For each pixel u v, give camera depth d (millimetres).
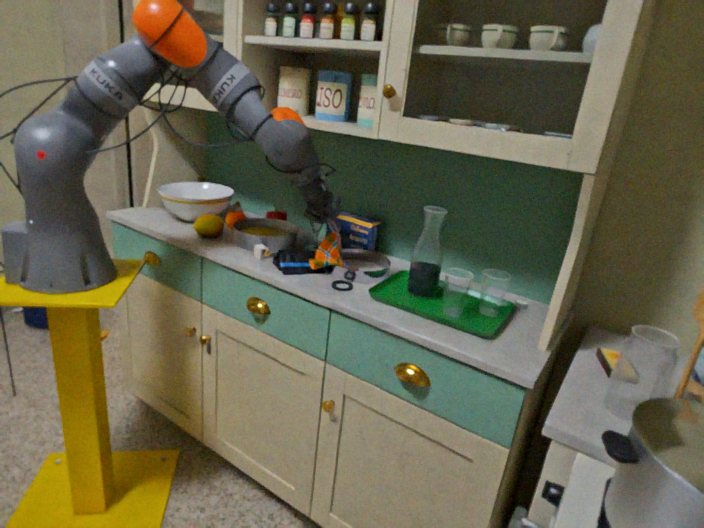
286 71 1472
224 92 1168
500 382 1040
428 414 1170
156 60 1193
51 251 1201
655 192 1182
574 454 873
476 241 1460
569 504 733
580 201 1015
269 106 1580
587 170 970
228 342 1574
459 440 1136
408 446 1240
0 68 2416
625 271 1261
